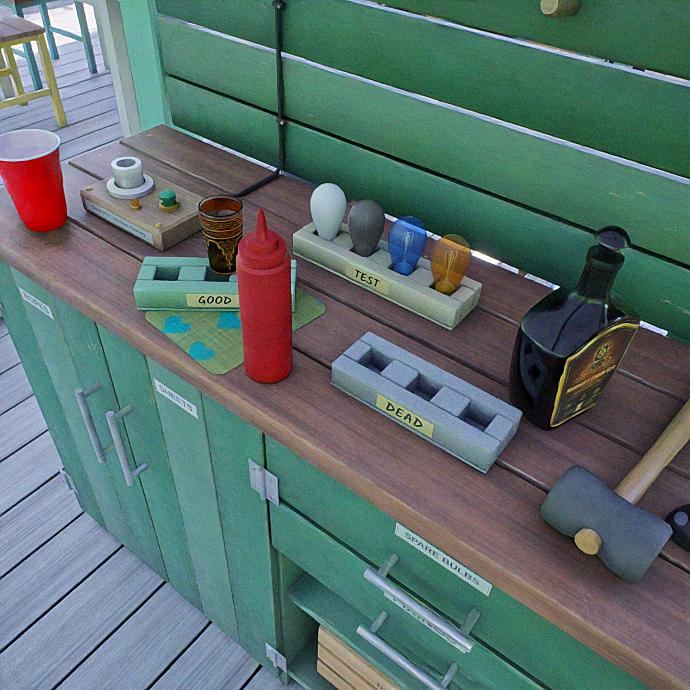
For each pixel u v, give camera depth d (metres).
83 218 0.965
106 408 1.025
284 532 0.850
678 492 0.638
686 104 0.672
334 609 1.028
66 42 4.065
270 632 1.109
